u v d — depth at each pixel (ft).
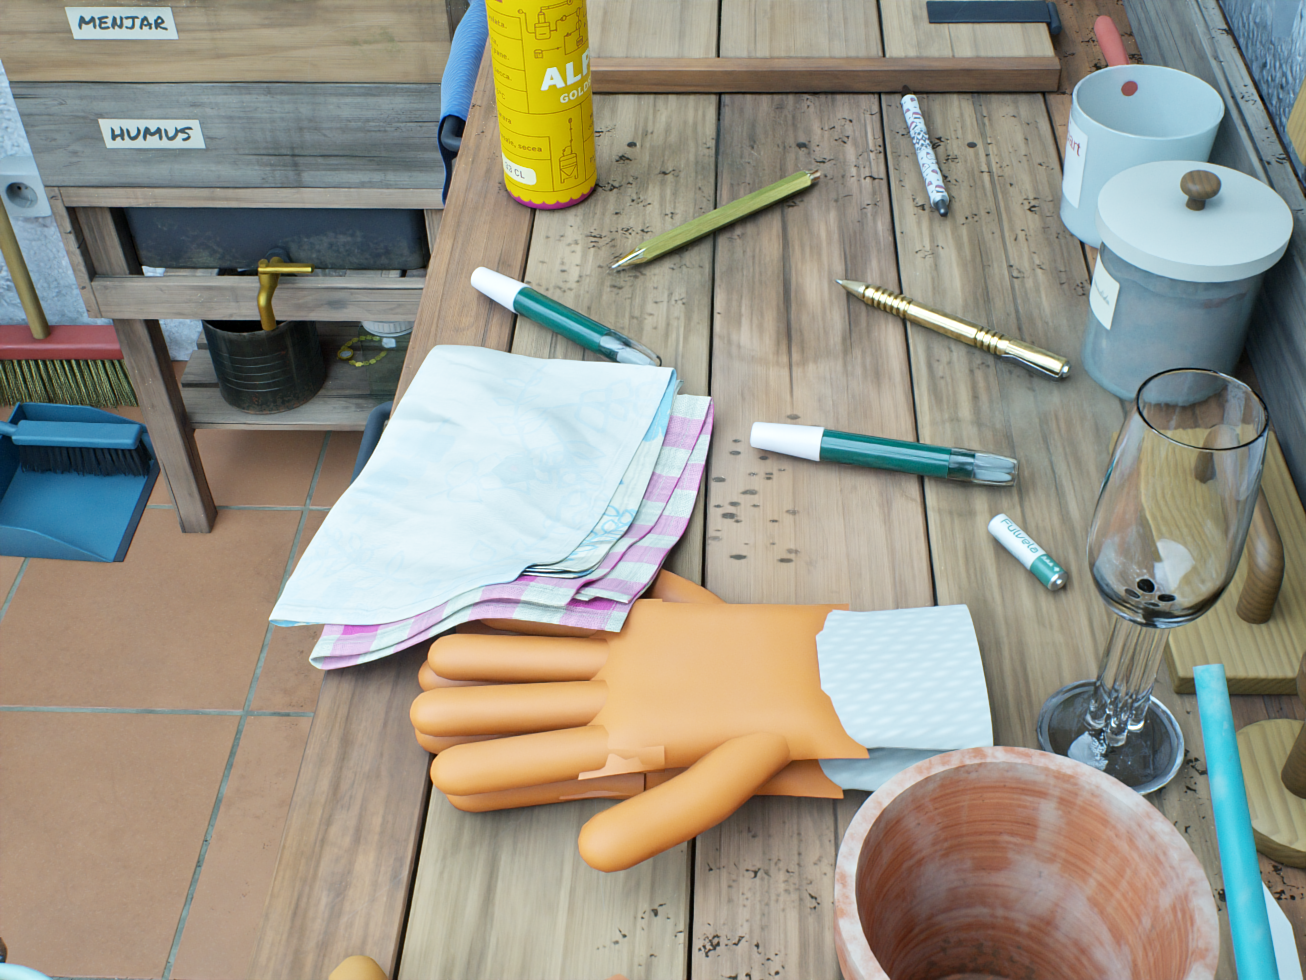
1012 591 2.256
